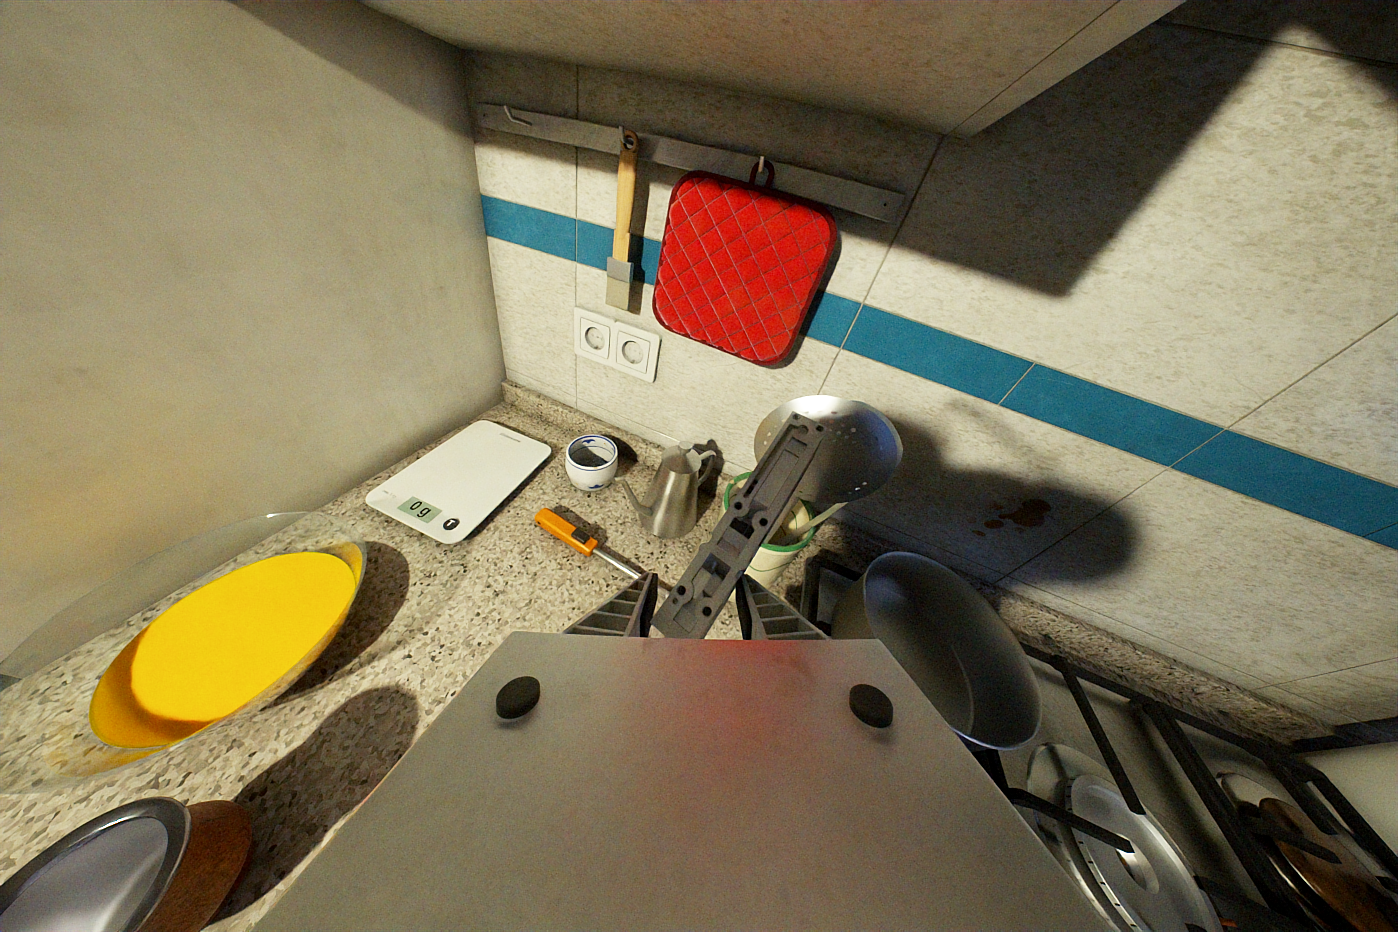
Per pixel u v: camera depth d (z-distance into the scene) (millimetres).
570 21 234
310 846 217
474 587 384
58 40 178
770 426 245
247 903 194
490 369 610
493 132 410
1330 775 363
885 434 217
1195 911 262
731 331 395
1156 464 333
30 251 193
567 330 538
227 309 282
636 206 397
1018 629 487
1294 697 402
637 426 592
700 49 233
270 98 259
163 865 156
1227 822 309
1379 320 227
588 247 448
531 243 477
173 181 232
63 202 197
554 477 546
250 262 285
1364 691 365
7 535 218
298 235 308
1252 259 237
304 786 238
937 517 467
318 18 265
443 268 456
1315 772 363
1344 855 303
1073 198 260
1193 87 209
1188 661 434
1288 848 303
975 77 172
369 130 326
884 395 407
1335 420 262
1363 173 199
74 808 205
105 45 191
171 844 162
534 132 378
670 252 374
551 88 360
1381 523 283
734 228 338
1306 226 219
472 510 446
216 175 249
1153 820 305
